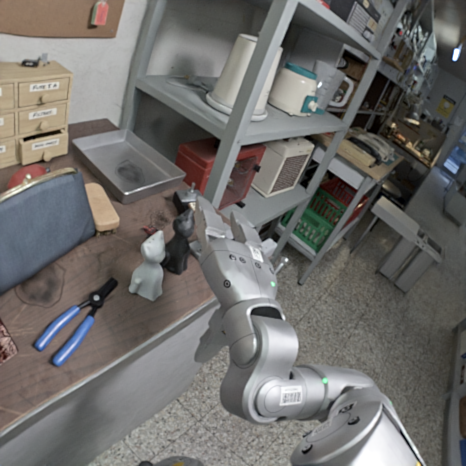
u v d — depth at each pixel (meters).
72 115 0.767
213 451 0.966
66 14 0.537
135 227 0.543
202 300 0.471
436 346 1.811
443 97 6.711
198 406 1.110
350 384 0.285
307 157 1.298
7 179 0.507
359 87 1.121
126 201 0.571
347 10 0.771
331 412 0.225
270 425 1.125
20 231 0.322
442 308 2.205
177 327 0.431
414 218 3.504
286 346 0.252
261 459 0.985
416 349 1.734
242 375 0.246
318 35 1.238
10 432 0.234
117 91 0.840
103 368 0.331
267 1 0.670
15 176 0.453
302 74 0.905
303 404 0.248
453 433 1.162
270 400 0.229
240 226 0.396
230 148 0.671
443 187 5.794
